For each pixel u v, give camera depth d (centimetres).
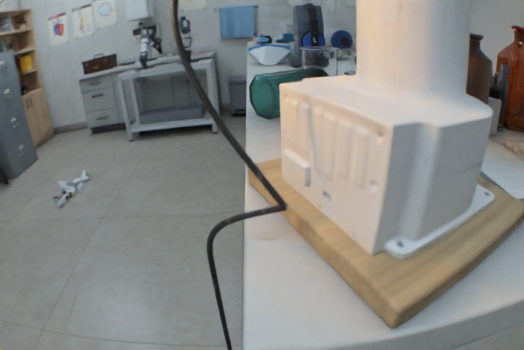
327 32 147.7
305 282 17.5
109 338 108.7
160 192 209.4
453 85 15.0
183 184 217.1
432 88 15.2
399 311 13.1
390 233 16.2
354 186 16.4
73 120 373.1
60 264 147.5
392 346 14.1
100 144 310.9
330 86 19.6
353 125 15.1
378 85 17.0
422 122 13.1
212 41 331.0
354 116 14.7
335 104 15.8
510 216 17.9
